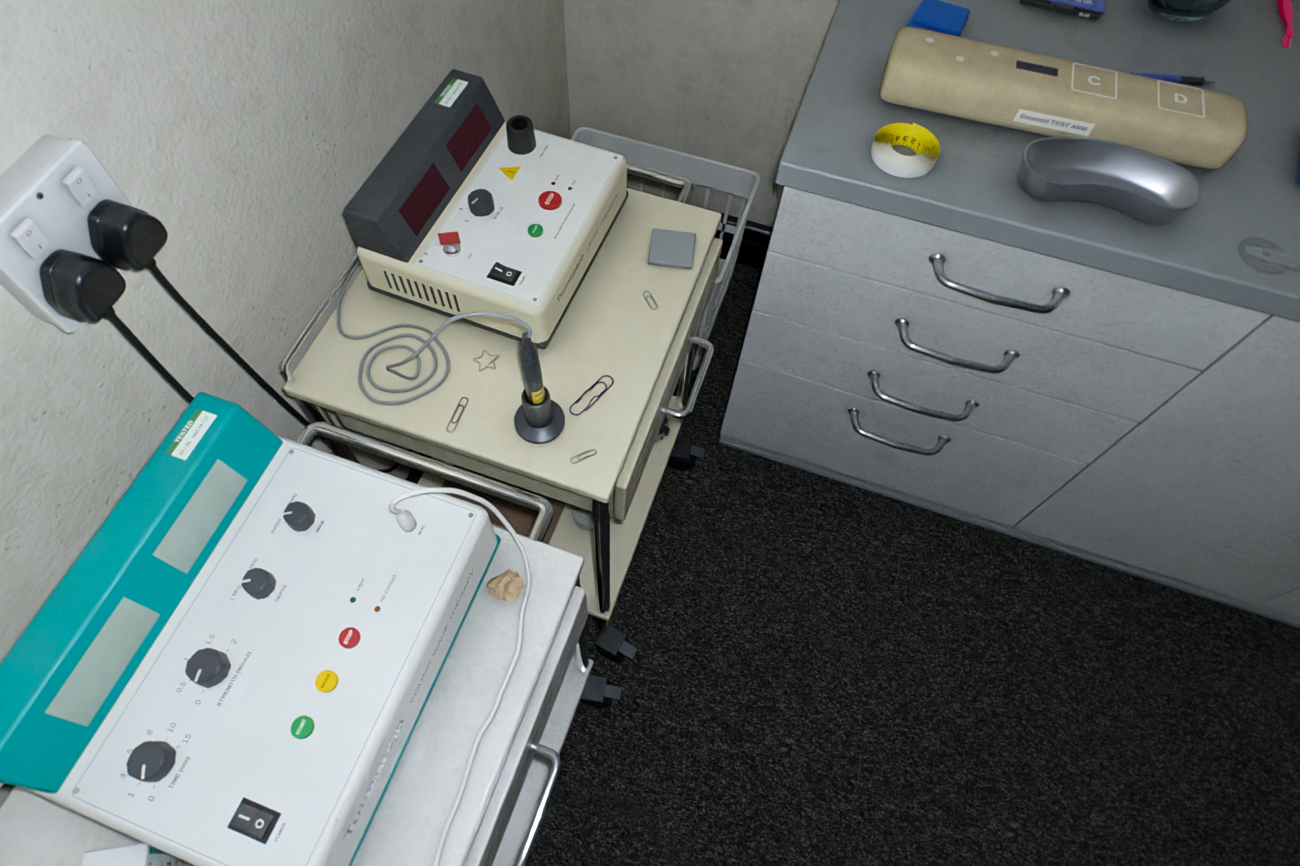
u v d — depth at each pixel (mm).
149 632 701
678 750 1484
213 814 640
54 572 807
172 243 823
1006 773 1473
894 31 1102
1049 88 953
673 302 1026
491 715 771
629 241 1075
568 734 1495
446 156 975
